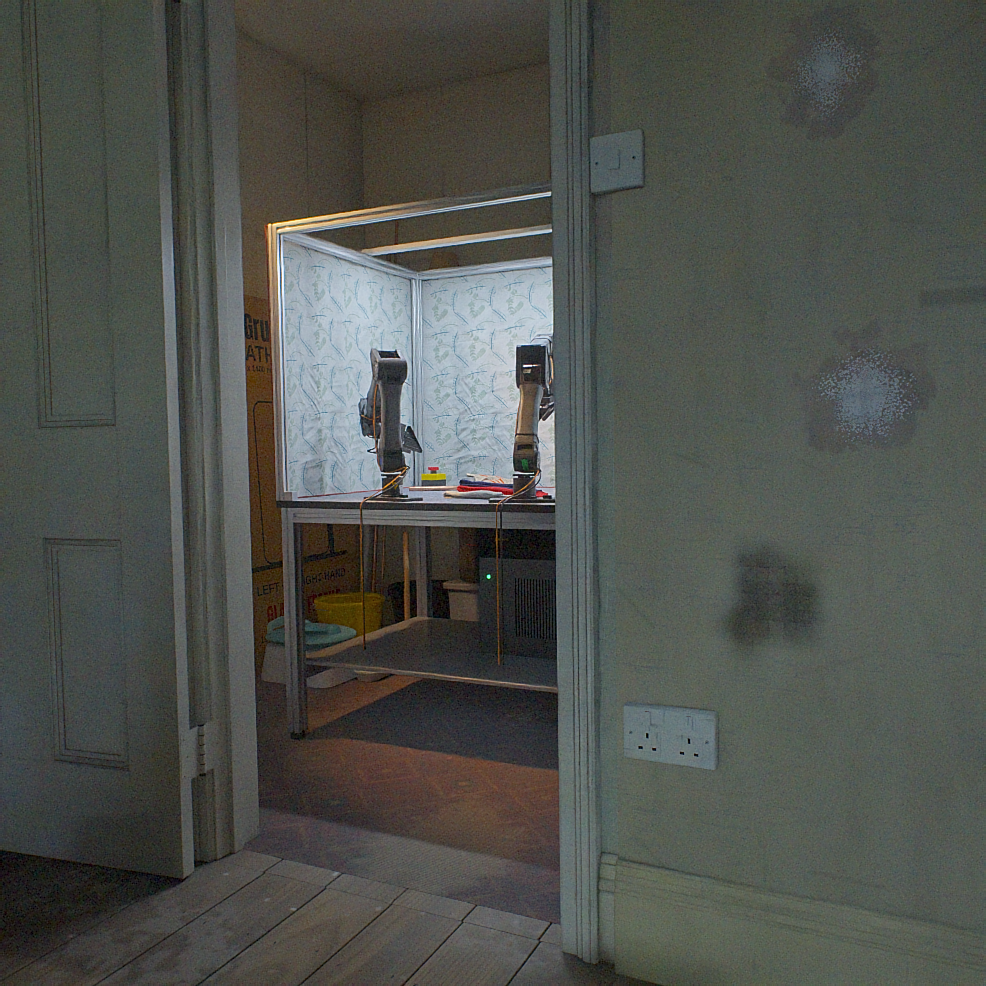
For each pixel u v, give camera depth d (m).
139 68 1.723
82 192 1.795
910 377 1.245
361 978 1.459
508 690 3.168
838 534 1.297
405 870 1.830
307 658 2.713
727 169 1.340
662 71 1.375
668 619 1.416
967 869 1.246
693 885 1.405
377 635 3.030
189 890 1.761
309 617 3.725
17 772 1.912
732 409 1.355
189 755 1.809
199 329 1.833
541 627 2.660
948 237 1.215
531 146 3.917
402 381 2.507
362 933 1.595
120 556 1.803
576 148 1.428
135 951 1.549
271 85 3.695
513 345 3.197
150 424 1.758
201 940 1.580
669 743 1.405
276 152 3.727
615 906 1.455
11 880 1.815
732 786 1.385
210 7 1.836
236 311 1.930
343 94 4.153
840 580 1.299
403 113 4.191
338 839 1.980
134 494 1.779
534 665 2.580
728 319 1.350
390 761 2.469
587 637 1.465
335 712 2.937
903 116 1.232
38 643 1.876
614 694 1.477
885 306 1.254
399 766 2.429
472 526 2.366
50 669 1.875
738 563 1.363
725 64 1.333
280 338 2.610
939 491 1.236
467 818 2.081
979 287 1.202
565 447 1.477
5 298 1.854
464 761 2.459
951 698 1.243
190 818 1.813
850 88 1.259
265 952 1.539
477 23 3.499
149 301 1.744
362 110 4.290
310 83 3.930
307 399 2.800
